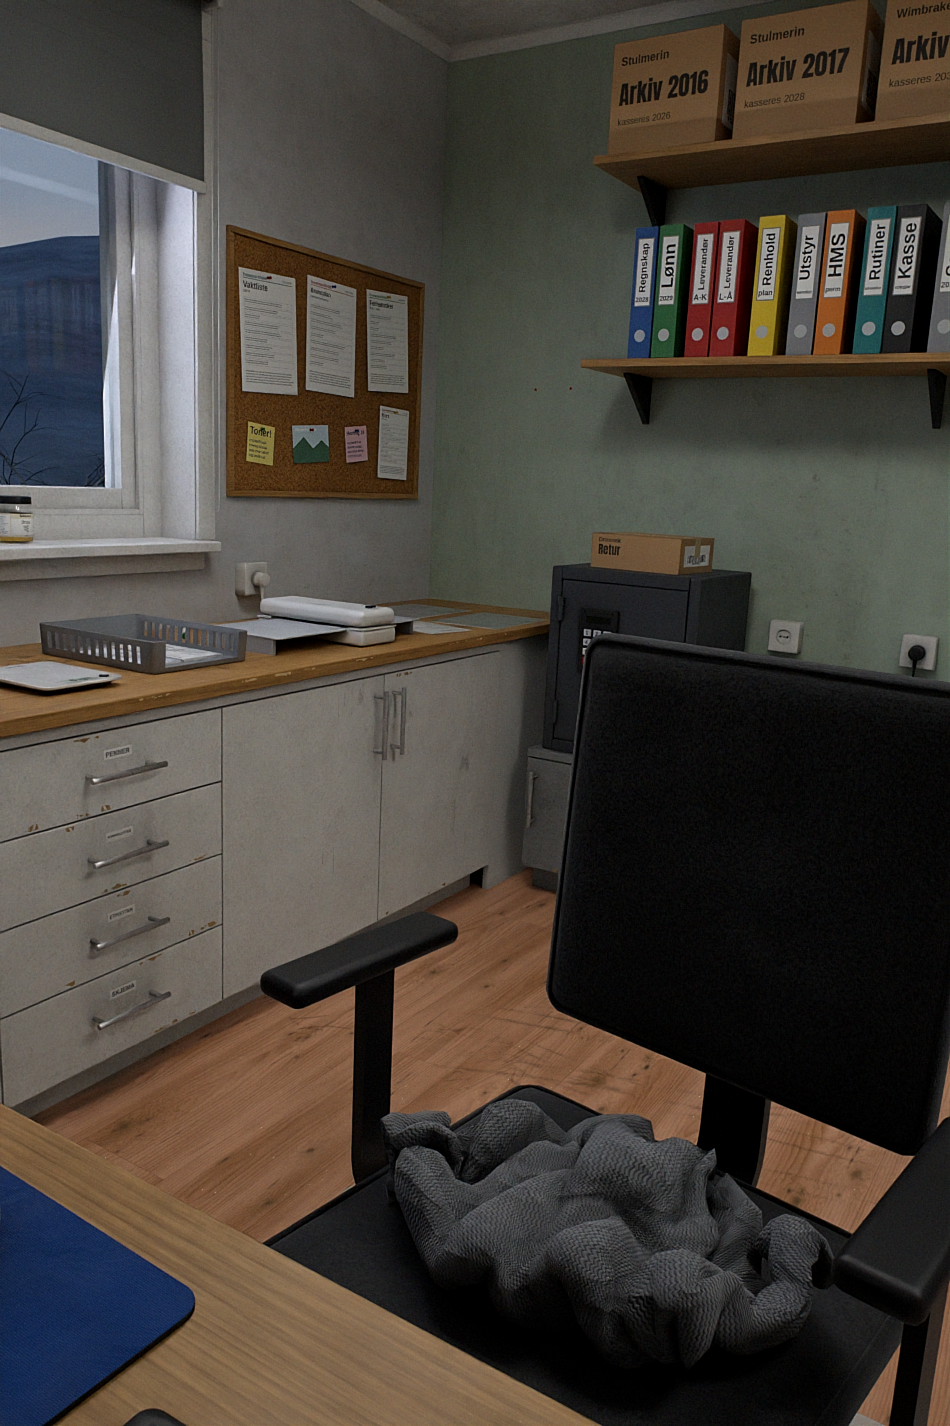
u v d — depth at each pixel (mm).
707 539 2893
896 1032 979
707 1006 1102
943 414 2739
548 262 3245
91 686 1934
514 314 3330
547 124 3181
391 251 3227
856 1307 928
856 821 994
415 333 3369
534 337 3306
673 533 3164
